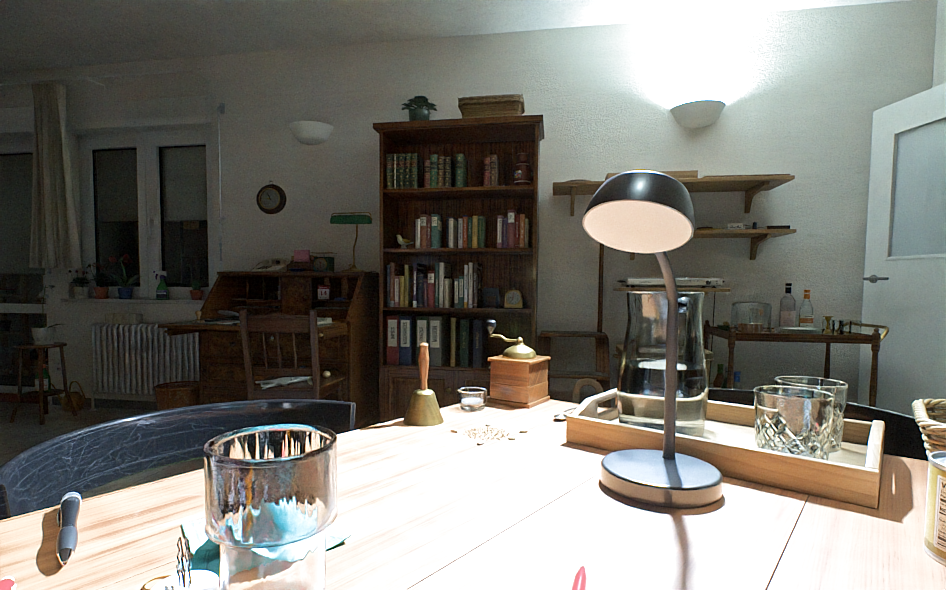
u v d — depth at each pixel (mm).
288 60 3464
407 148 3315
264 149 3530
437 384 3041
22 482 593
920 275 2553
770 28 2949
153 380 3640
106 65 3706
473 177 3104
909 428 820
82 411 3745
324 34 3250
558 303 3243
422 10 2961
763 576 377
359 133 3407
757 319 3047
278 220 3541
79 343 3877
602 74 3121
